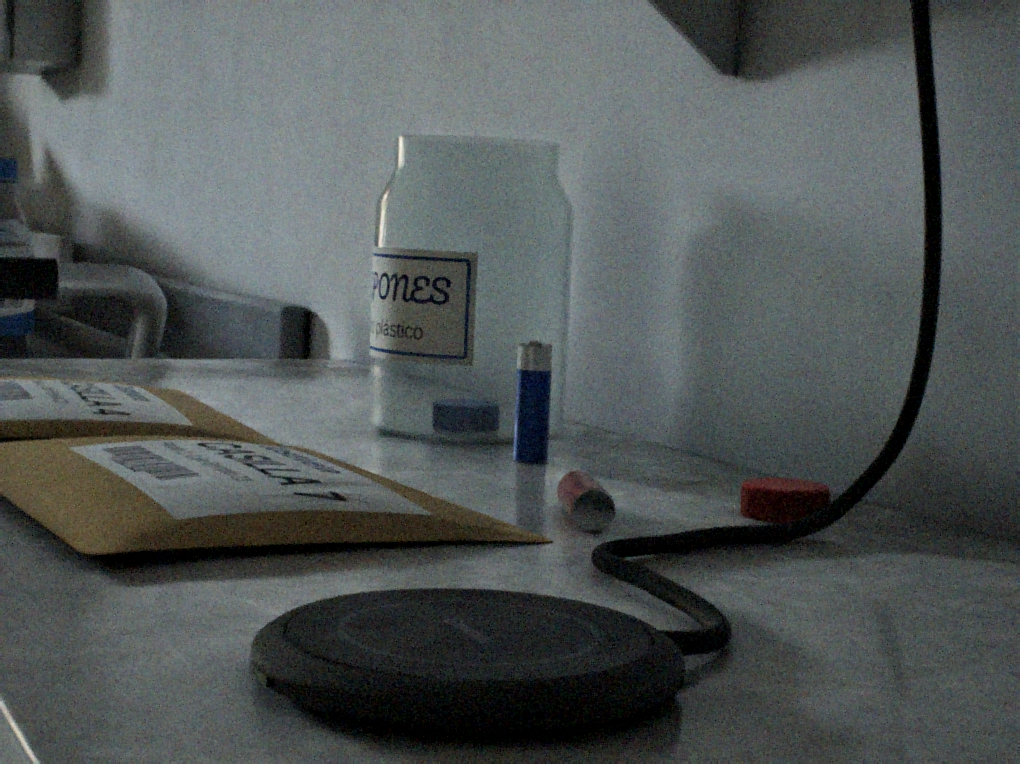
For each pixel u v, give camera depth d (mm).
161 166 1613
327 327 1199
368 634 368
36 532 519
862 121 654
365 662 345
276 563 489
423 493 618
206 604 436
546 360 702
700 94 758
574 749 330
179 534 490
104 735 327
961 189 604
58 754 315
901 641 428
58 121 2053
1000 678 397
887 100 640
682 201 772
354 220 1150
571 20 867
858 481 579
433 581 474
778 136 704
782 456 703
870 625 444
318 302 1216
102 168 1840
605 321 837
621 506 611
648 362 800
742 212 728
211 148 1460
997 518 588
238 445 627
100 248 1851
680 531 567
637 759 326
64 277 1152
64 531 496
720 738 341
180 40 1548
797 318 693
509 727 329
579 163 861
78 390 788
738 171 731
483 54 963
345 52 1163
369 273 1125
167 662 380
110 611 424
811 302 684
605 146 836
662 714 356
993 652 421
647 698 346
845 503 574
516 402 707
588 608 401
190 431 727
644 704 345
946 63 610
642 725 348
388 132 1093
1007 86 582
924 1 561
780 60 703
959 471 605
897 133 635
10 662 375
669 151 782
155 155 1633
